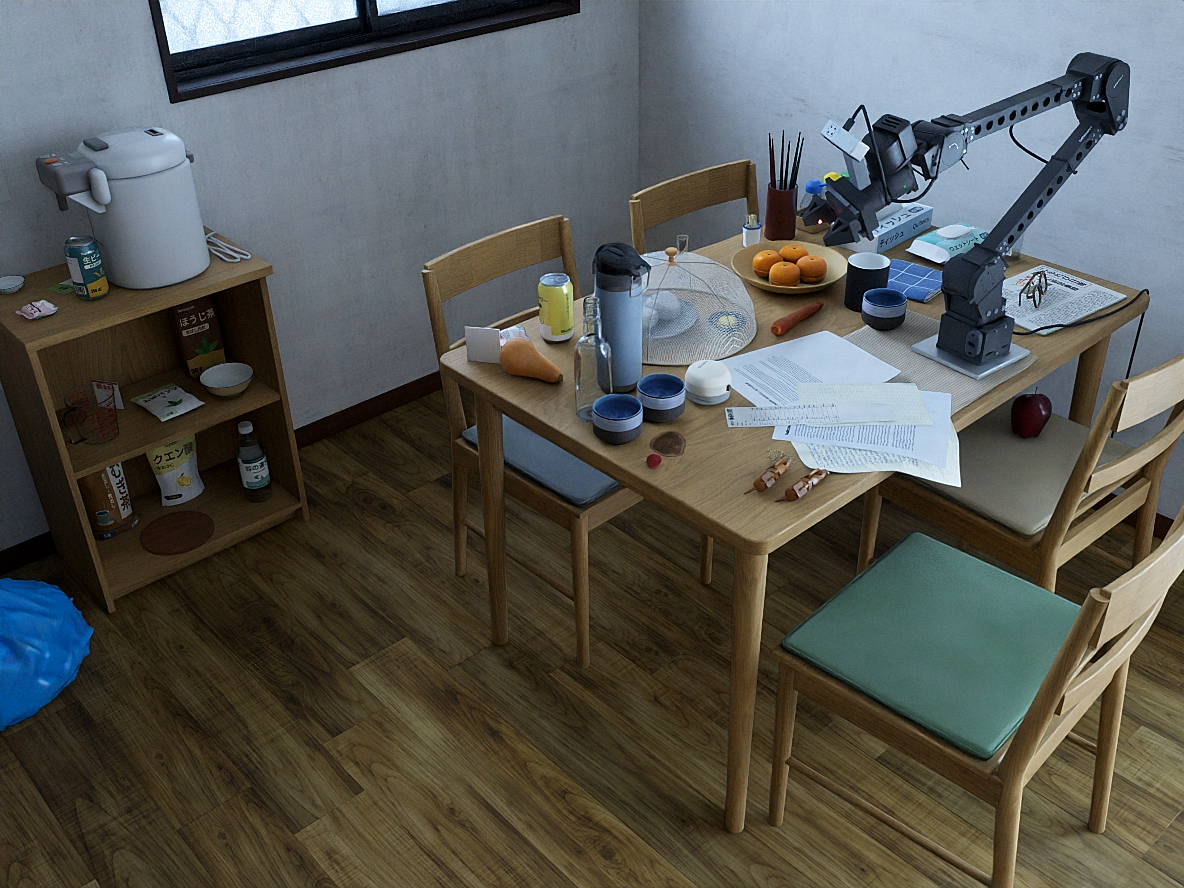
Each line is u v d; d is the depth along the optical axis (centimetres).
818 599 266.0
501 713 238.0
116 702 242.8
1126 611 151.7
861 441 190.9
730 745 201.0
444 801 219.3
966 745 171.4
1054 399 290.7
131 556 273.7
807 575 273.3
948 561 206.5
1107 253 266.1
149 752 231.0
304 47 287.7
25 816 218.2
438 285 239.5
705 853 208.3
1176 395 200.9
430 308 238.0
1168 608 261.0
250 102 276.0
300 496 290.6
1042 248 277.7
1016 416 236.7
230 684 246.6
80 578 276.8
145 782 224.6
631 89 356.7
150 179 236.1
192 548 275.1
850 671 184.2
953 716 175.5
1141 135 250.5
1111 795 217.4
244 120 276.8
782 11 308.1
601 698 241.0
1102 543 281.3
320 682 246.6
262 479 287.9
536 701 240.7
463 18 315.2
